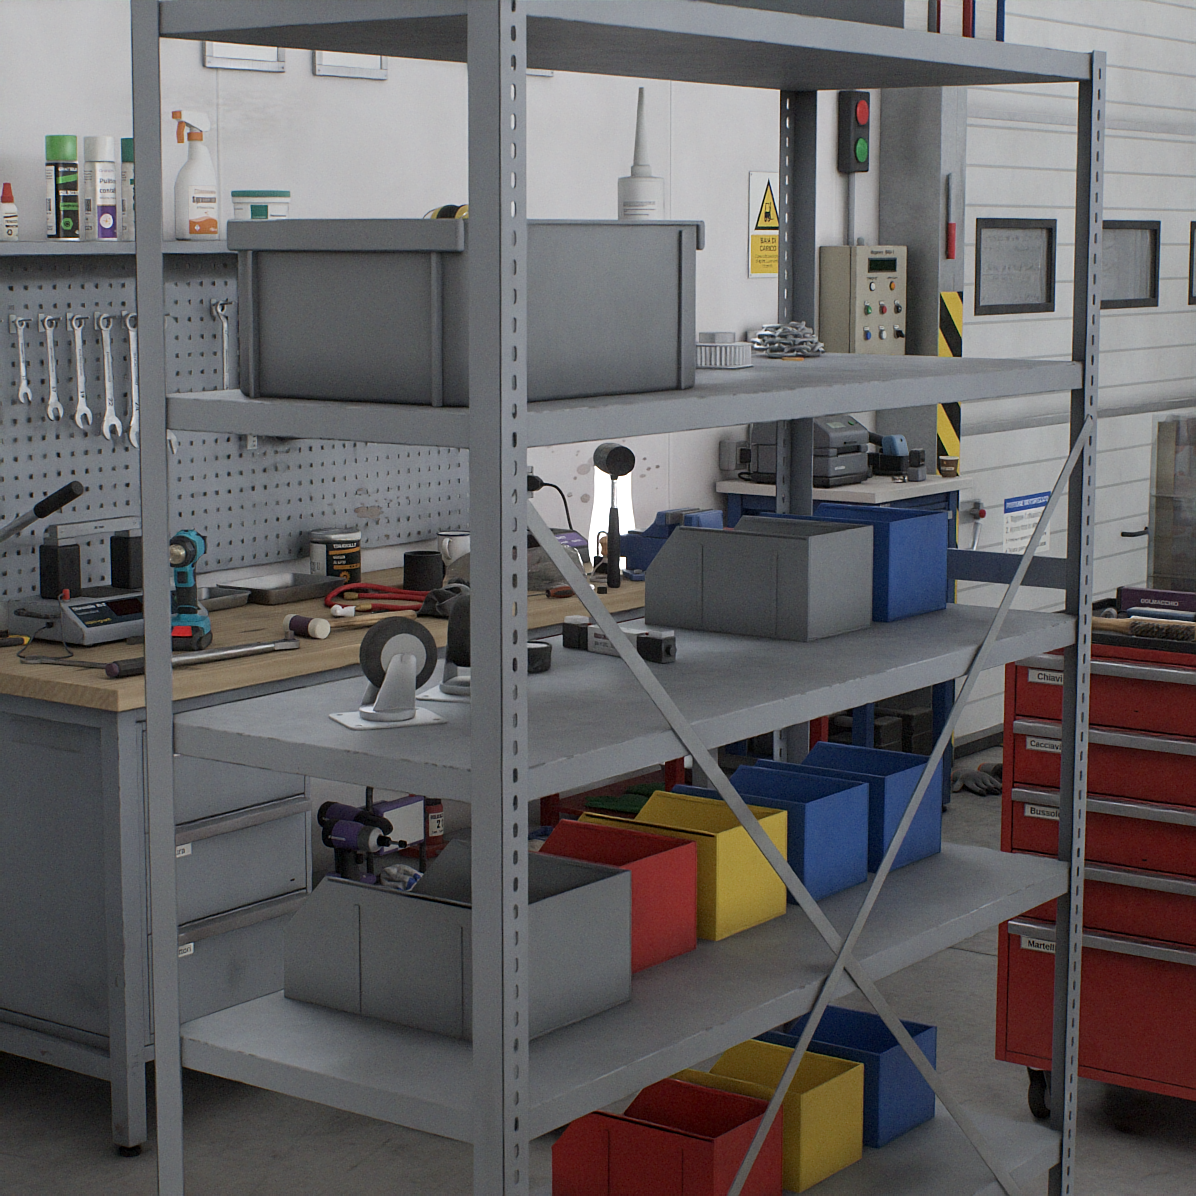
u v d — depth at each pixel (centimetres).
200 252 519.9
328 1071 246.4
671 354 257.9
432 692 267.7
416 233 232.1
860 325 762.2
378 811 573.3
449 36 245.9
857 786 315.5
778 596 304.5
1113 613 486.8
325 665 495.2
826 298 764.9
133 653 490.5
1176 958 460.4
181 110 523.3
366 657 251.2
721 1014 264.7
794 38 257.5
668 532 592.8
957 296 791.5
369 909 261.8
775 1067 330.3
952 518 740.8
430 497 622.6
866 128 771.0
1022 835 479.5
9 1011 490.7
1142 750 463.2
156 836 255.2
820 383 271.7
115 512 539.3
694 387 264.1
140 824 464.0
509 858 229.8
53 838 477.5
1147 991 467.8
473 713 229.2
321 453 589.6
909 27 293.2
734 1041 264.2
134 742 460.6
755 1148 268.2
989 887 316.3
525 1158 235.6
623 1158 303.5
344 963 264.7
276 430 240.1
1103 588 905.0
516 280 223.7
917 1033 339.4
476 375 224.7
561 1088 241.7
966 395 293.2
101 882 471.1
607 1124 304.4
